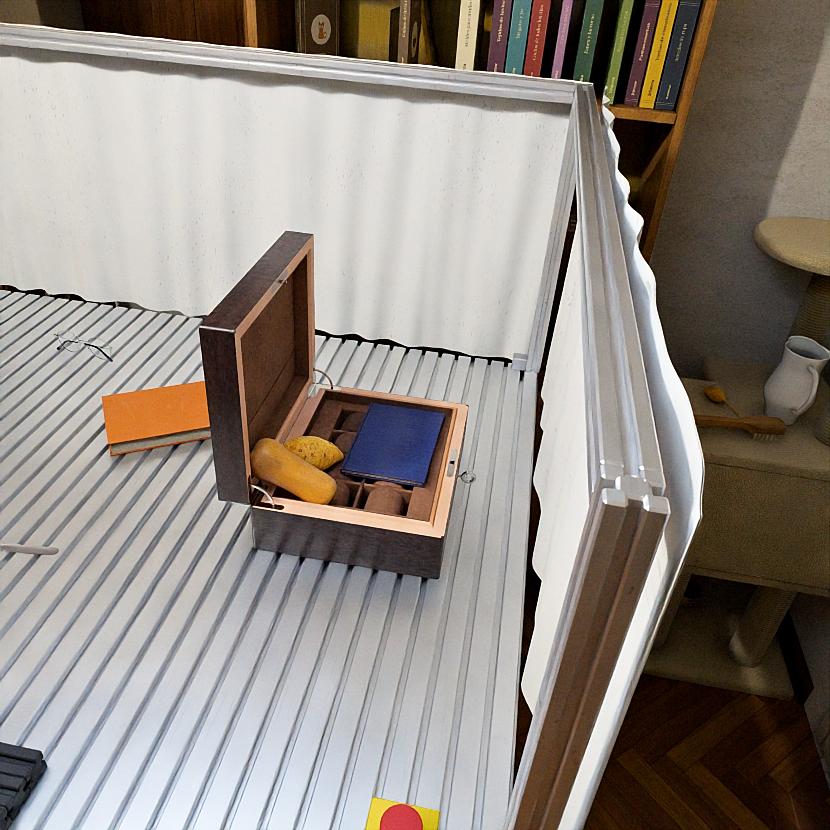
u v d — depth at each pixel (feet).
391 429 3.893
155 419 4.121
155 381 4.601
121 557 3.357
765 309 6.278
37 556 3.353
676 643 6.336
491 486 3.980
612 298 1.711
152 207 4.955
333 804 2.486
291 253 3.466
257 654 2.968
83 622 3.039
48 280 5.439
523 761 1.565
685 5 4.382
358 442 3.781
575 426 2.710
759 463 4.826
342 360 4.975
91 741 2.655
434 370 5.024
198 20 10.865
